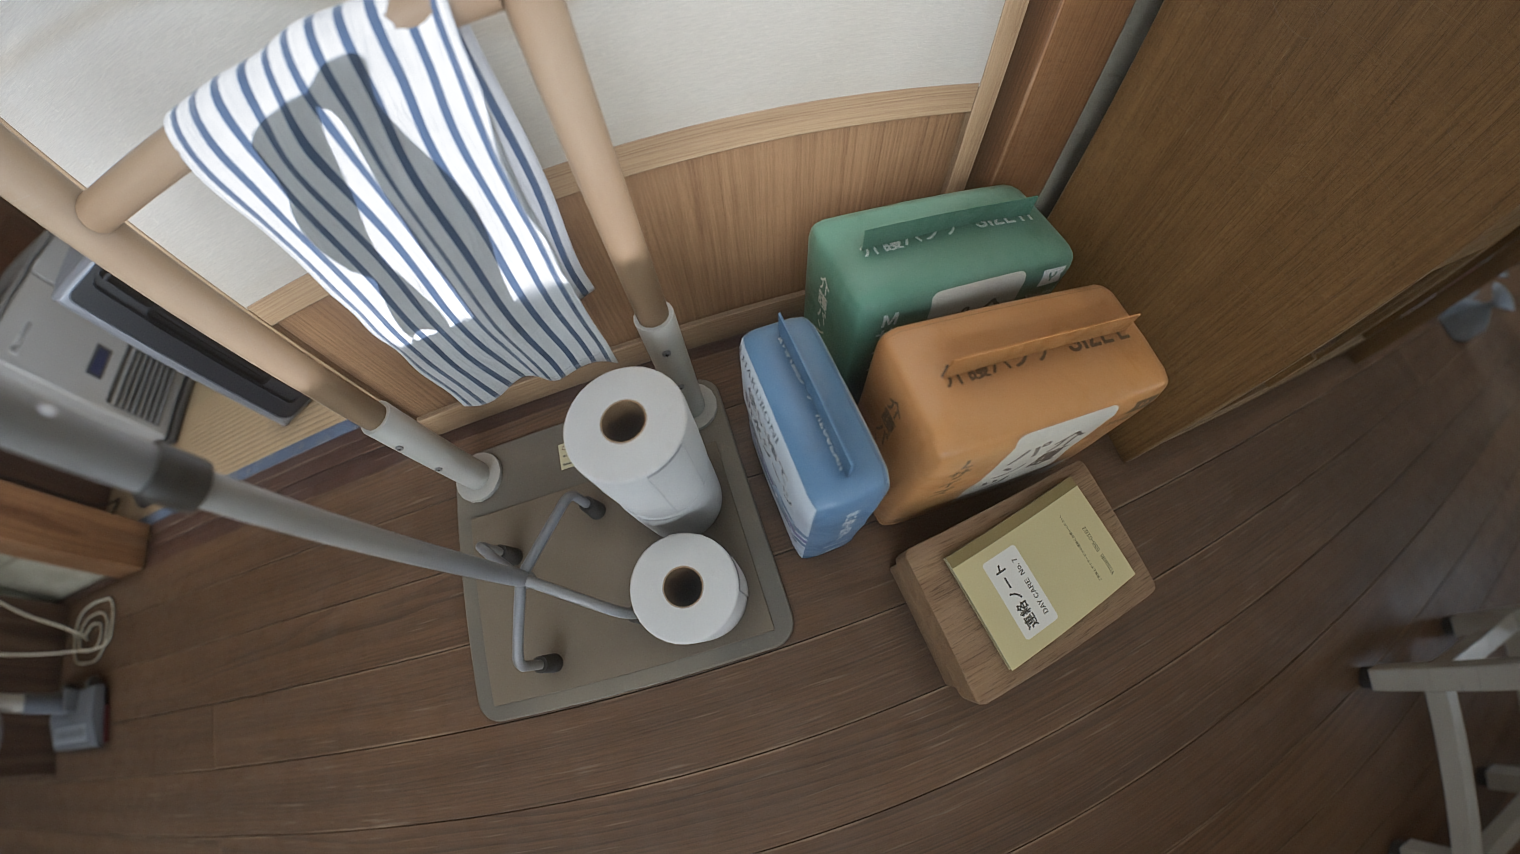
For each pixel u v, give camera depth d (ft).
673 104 1.190
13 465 1.526
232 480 0.542
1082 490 1.578
